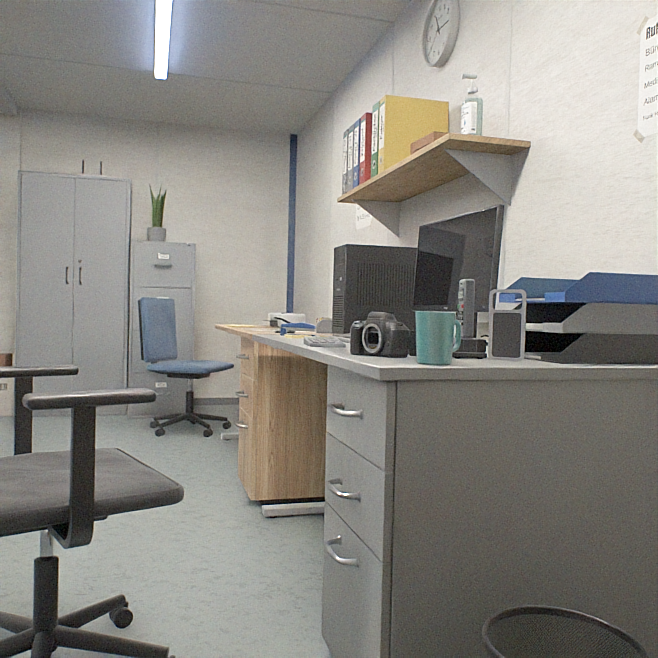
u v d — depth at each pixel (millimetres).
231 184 5542
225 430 4405
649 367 1320
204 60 4017
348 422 1401
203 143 5470
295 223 5665
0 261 5036
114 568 2037
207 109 5002
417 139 2709
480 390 1229
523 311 1408
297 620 1723
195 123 5388
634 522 1332
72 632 1408
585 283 1352
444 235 2196
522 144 2148
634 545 1333
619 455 1318
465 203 2601
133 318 4753
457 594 1228
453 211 2703
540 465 1269
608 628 1135
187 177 5442
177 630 1654
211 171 5494
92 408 1180
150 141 5354
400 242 3272
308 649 1577
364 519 1287
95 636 1409
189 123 5392
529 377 1245
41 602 1391
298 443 2744
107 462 1507
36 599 1392
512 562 1258
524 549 1264
